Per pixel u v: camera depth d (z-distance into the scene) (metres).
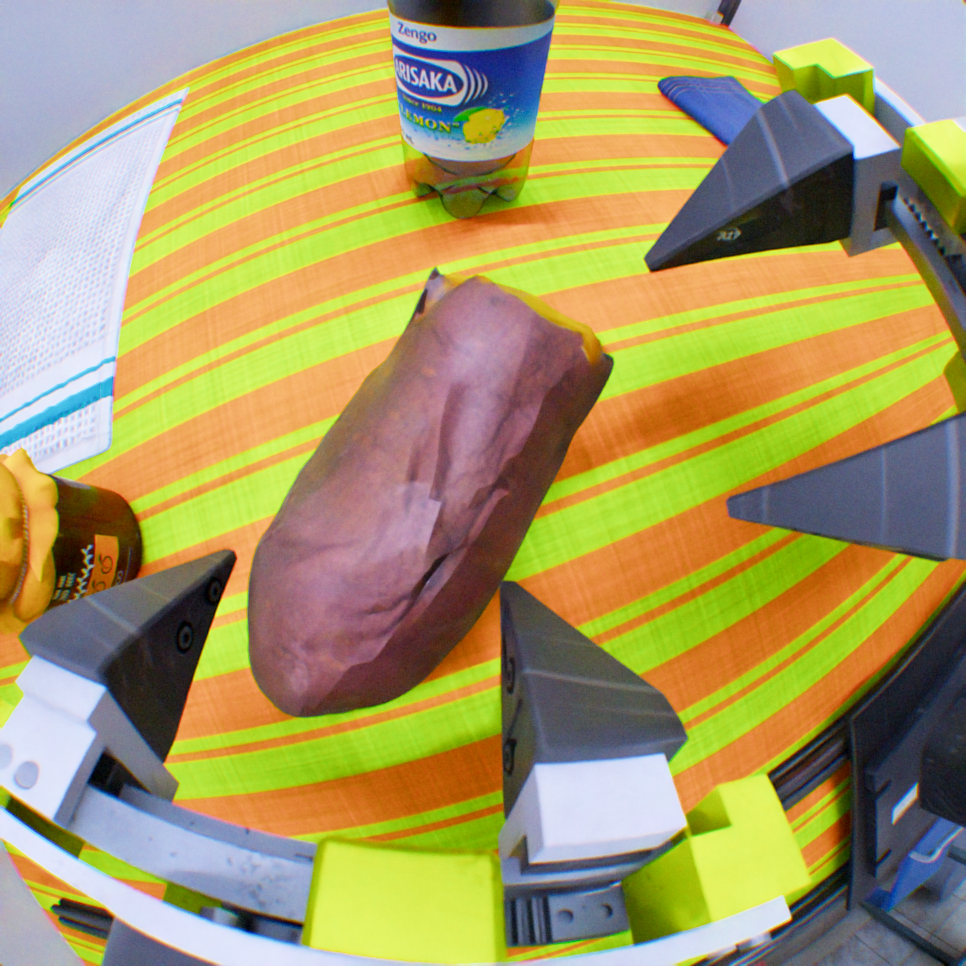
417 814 0.164
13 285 0.198
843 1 0.155
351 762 0.167
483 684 0.177
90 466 0.182
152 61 0.214
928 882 0.483
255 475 0.187
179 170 0.221
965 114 0.128
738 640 0.185
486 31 0.100
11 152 0.183
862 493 0.056
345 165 0.222
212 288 0.203
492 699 0.176
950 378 0.067
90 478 0.181
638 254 0.219
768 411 0.207
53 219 0.210
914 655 0.161
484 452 0.099
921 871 0.365
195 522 0.181
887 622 0.190
